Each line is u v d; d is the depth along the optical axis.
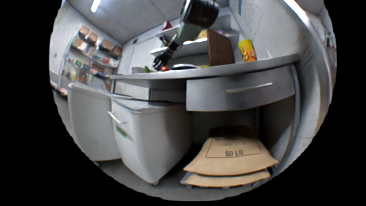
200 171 0.140
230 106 0.260
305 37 0.126
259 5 0.444
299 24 0.143
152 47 1.669
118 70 1.934
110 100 0.362
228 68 0.298
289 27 0.223
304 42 0.139
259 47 0.662
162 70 0.477
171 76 0.368
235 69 0.287
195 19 0.200
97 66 1.368
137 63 1.663
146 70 0.514
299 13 0.127
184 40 0.337
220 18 1.000
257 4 0.466
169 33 1.285
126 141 0.202
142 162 0.142
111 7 1.093
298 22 0.146
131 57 1.881
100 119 0.229
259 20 0.531
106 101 0.329
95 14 1.016
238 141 0.287
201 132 0.761
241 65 0.284
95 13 0.990
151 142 0.256
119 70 1.904
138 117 0.259
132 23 1.723
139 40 2.027
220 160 0.181
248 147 0.205
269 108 0.462
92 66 1.203
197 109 0.295
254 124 0.598
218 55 0.503
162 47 1.184
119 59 2.168
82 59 0.975
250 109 0.695
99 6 0.856
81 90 0.168
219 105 0.275
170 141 0.381
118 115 0.276
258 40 0.655
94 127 0.153
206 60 1.118
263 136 0.404
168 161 0.272
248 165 0.100
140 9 1.398
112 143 0.203
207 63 1.096
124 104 0.434
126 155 0.159
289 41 0.251
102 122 0.233
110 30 1.746
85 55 1.083
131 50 2.001
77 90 0.138
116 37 2.103
